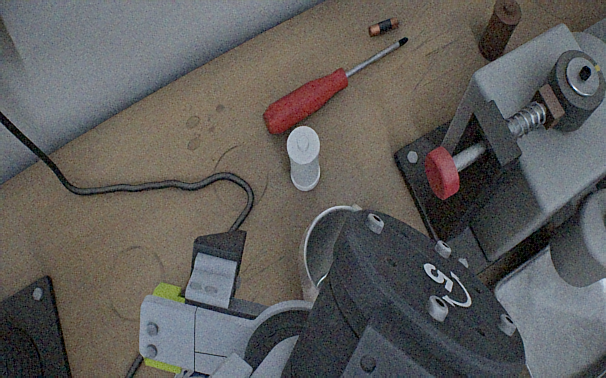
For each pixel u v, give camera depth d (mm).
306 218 493
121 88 536
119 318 475
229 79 551
